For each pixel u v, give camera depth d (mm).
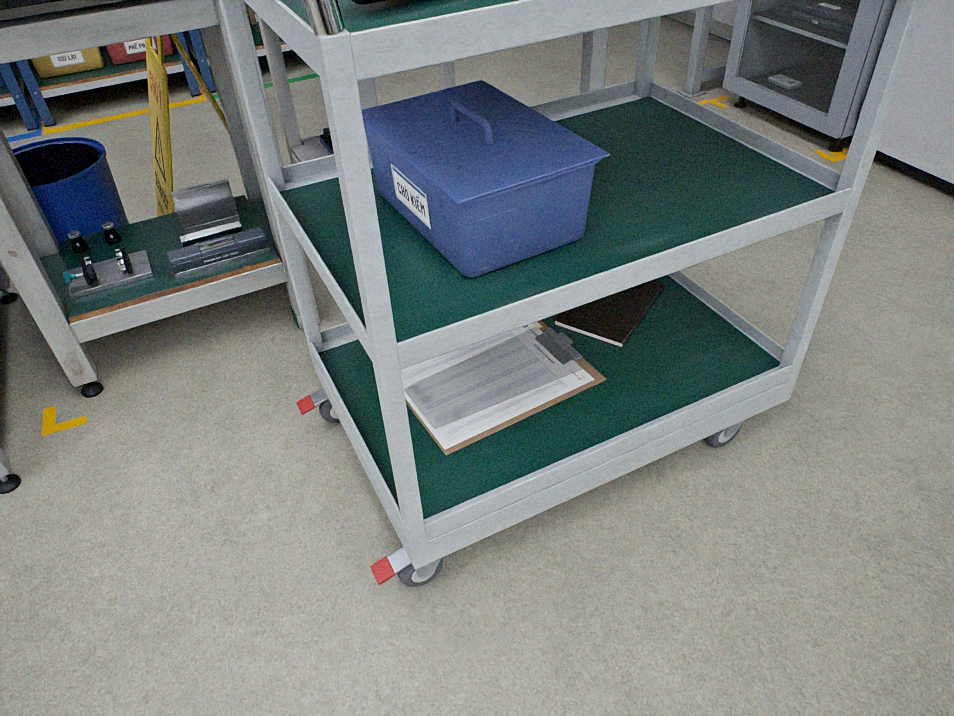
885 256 1769
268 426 1420
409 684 1017
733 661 1021
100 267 1492
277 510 1261
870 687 985
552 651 1044
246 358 1582
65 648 1082
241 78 988
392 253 955
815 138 2285
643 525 1203
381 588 1135
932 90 1888
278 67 1766
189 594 1143
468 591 1124
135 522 1256
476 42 610
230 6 930
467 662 1038
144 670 1051
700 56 2510
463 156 888
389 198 1042
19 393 1528
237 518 1252
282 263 1524
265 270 1515
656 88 1305
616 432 1136
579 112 1284
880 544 1154
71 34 1119
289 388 1501
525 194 856
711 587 1110
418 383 1240
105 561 1197
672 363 1254
